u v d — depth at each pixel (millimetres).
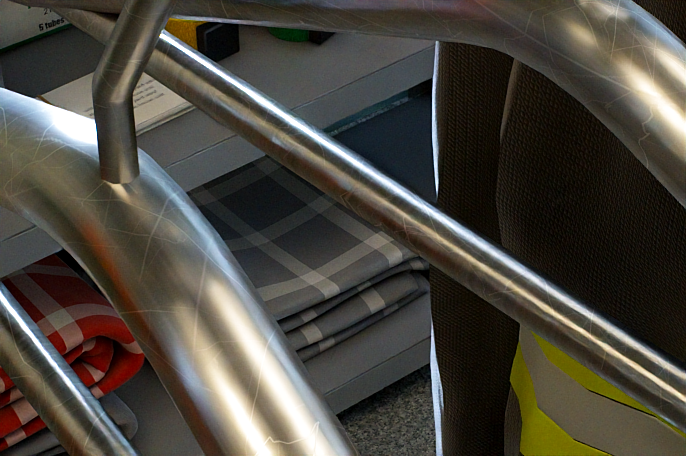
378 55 2141
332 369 2374
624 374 471
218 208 2488
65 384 463
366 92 2123
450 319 871
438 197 829
